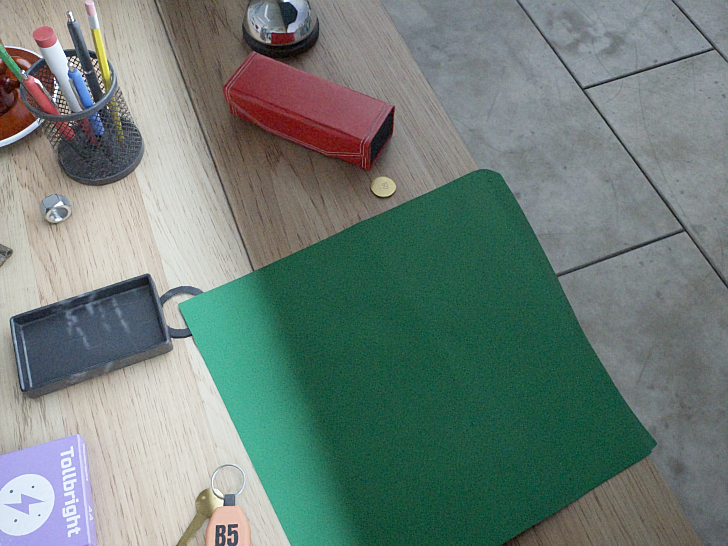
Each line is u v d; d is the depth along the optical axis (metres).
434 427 0.556
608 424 0.559
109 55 0.757
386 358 0.586
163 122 0.711
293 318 0.604
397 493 0.532
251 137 0.703
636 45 2.041
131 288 0.607
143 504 0.528
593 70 1.990
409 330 0.599
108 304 0.601
